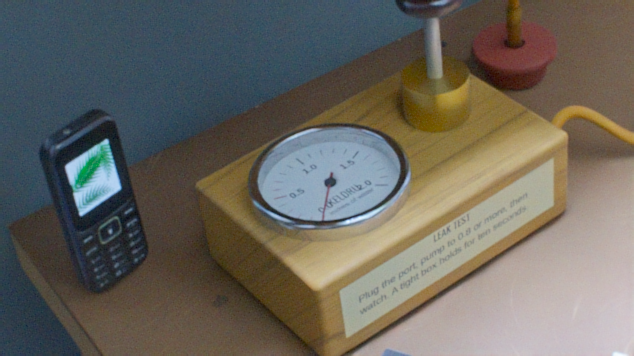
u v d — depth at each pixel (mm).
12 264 1006
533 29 1006
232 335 835
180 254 897
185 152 981
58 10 916
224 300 859
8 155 954
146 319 854
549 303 826
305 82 1079
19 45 913
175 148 986
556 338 803
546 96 985
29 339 1054
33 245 920
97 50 952
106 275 869
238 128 996
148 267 891
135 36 964
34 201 988
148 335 843
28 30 911
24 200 982
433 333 818
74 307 869
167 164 973
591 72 1002
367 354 811
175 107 1018
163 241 909
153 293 871
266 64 1047
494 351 801
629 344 792
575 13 1064
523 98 986
